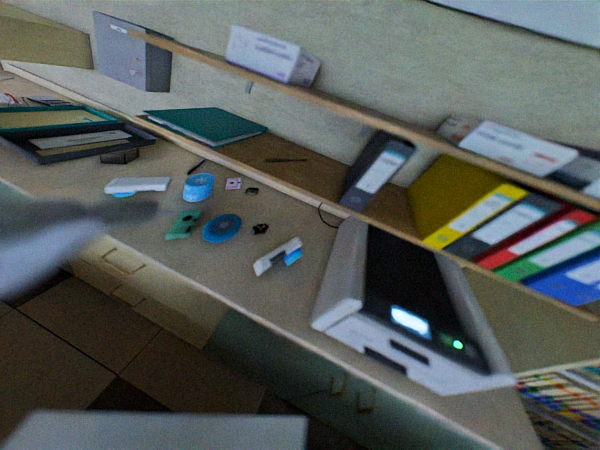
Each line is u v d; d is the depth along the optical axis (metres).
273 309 0.450
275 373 0.579
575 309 0.409
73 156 0.656
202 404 0.638
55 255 0.163
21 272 0.153
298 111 0.715
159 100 0.888
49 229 0.173
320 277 0.561
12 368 0.588
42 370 0.602
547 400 0.512
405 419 0.452
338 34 0.576
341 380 0.464
